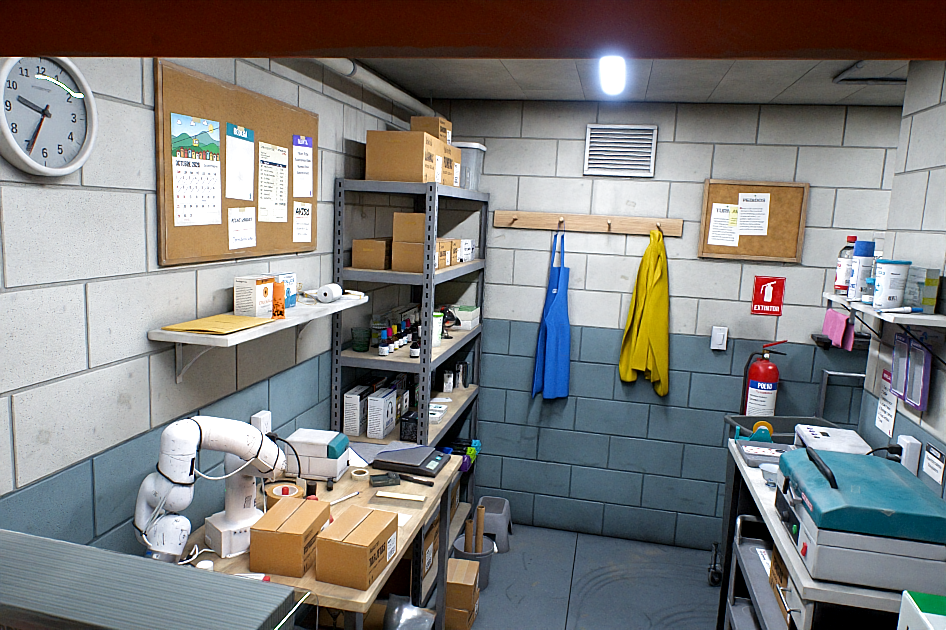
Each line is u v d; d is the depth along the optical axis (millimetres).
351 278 2748
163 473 1559
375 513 1838
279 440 2419
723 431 3653
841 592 1594
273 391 2346
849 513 1589
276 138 2199
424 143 2681
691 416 3675
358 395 2877
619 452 3785
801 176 3397
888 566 1588
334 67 2300
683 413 3682
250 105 2032
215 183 1886
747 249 3484
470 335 3514
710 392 3636
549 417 3840
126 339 1610
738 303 3544
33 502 1382
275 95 2200
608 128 3541
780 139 3394
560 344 3695
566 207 3658
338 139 2712
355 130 2876
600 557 3625
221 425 1638
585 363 3756
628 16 272
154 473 1600
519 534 3840
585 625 3012
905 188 2350
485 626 2969
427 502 2205
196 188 1803
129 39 319
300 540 1704
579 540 3804
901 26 253
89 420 1514
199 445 1618
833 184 3372
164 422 1775
